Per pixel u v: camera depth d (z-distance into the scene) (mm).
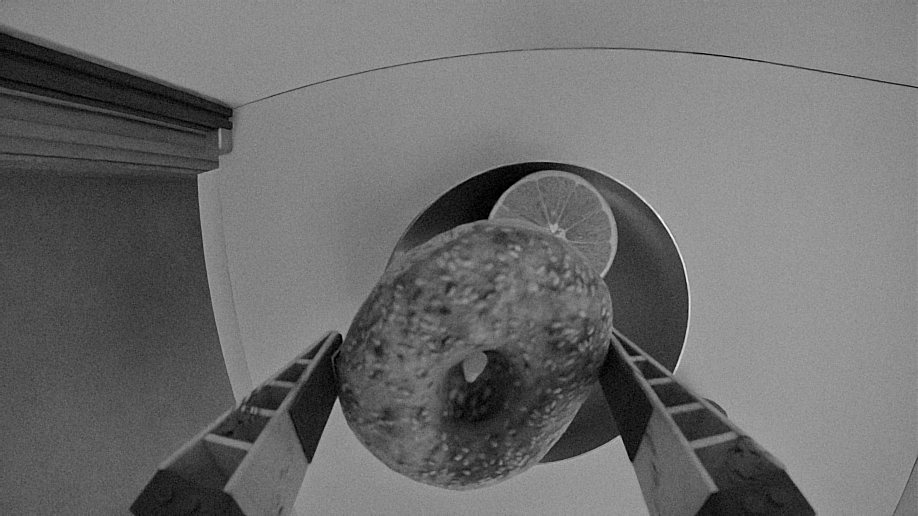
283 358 292
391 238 268
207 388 963
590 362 100
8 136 323
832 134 207
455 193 206
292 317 286
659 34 200
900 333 210
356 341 102
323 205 272
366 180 266
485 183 212
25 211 435
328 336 123
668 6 161
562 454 204
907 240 200
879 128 194
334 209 271
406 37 209
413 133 257
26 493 331
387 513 301
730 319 242
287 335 289
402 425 101
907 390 213
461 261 93
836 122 204
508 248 94
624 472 268
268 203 277
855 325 221
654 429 75
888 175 198
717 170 231
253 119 271
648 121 235
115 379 629
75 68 117
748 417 248
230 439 69
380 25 188
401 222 266
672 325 198
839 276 220
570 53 236
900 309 208
